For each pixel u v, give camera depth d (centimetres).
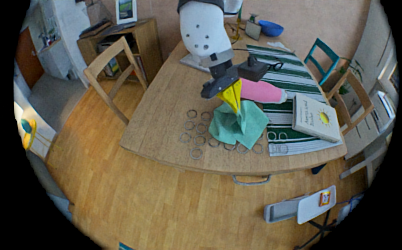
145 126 35.4
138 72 80.7
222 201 66.6
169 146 31.4
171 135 33.9
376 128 30.6
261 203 61.7
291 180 71.4
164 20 123.8
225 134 33.3
